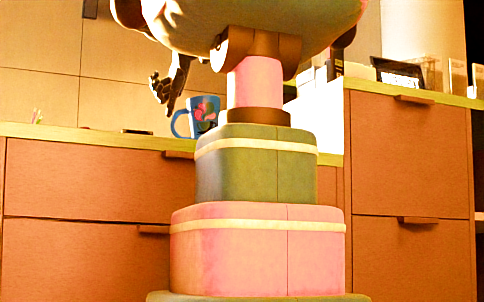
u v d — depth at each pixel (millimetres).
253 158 1010
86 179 1428
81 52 7645
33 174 1379
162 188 1501
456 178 1889
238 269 940
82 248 1405
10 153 1363
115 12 1293
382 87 1812
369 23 7749
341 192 1709
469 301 1855
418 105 1860
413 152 1830
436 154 1867
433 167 1856
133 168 1478
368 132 1771
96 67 7703
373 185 1756
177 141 1532
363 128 1765
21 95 7279
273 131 1029
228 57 1082
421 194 1824
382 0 6920
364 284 1704
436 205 1843
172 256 1087
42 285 1358
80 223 1410
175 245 1071
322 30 1109
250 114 1060
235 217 950
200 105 1636
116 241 1439
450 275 1835
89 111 7601
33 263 1355
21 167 1370
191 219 995
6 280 1326
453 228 1861
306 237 984
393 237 1763
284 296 953
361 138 1758
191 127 1654
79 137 1433
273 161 1022
